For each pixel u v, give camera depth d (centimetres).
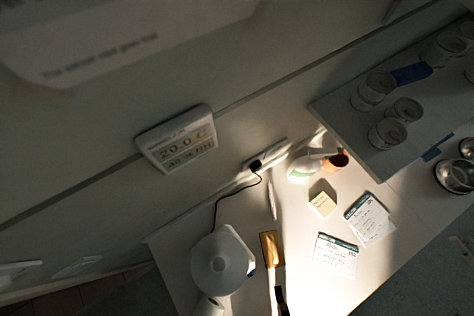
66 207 30.6
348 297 67.9
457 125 50.4
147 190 41.4
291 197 80.6
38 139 19.3
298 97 45.4
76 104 18.5
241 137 46.0
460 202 79.8
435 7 46.8
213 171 54.4
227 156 51.0
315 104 52.8
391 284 146.7
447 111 51.9
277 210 78.7
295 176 78.2
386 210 78.7
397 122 46.5
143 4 14.9
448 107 52.4
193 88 25.1
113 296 143.9
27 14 12.1
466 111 51.9
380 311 140.6
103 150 25.2
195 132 28.9
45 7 12.3
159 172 37.9
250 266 64.3
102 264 69.3
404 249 73.5
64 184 26.4
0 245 29.3
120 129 24.0
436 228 76.2
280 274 70.5
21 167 20.7
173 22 17.1
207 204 76.5
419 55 59.0
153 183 40.3
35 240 33.4
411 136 49.2
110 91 19.3
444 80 55.8
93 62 16.2
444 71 57.0
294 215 77.9
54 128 19.3
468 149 85.2
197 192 62.1
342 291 68.6
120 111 21.9
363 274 70.5
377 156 47.2
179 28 17.8
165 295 144.1
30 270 38.9
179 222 75.1
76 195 29.6
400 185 82.4
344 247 73.5
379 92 49.3
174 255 72.7
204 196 70.6
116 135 24.4
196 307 63.4
